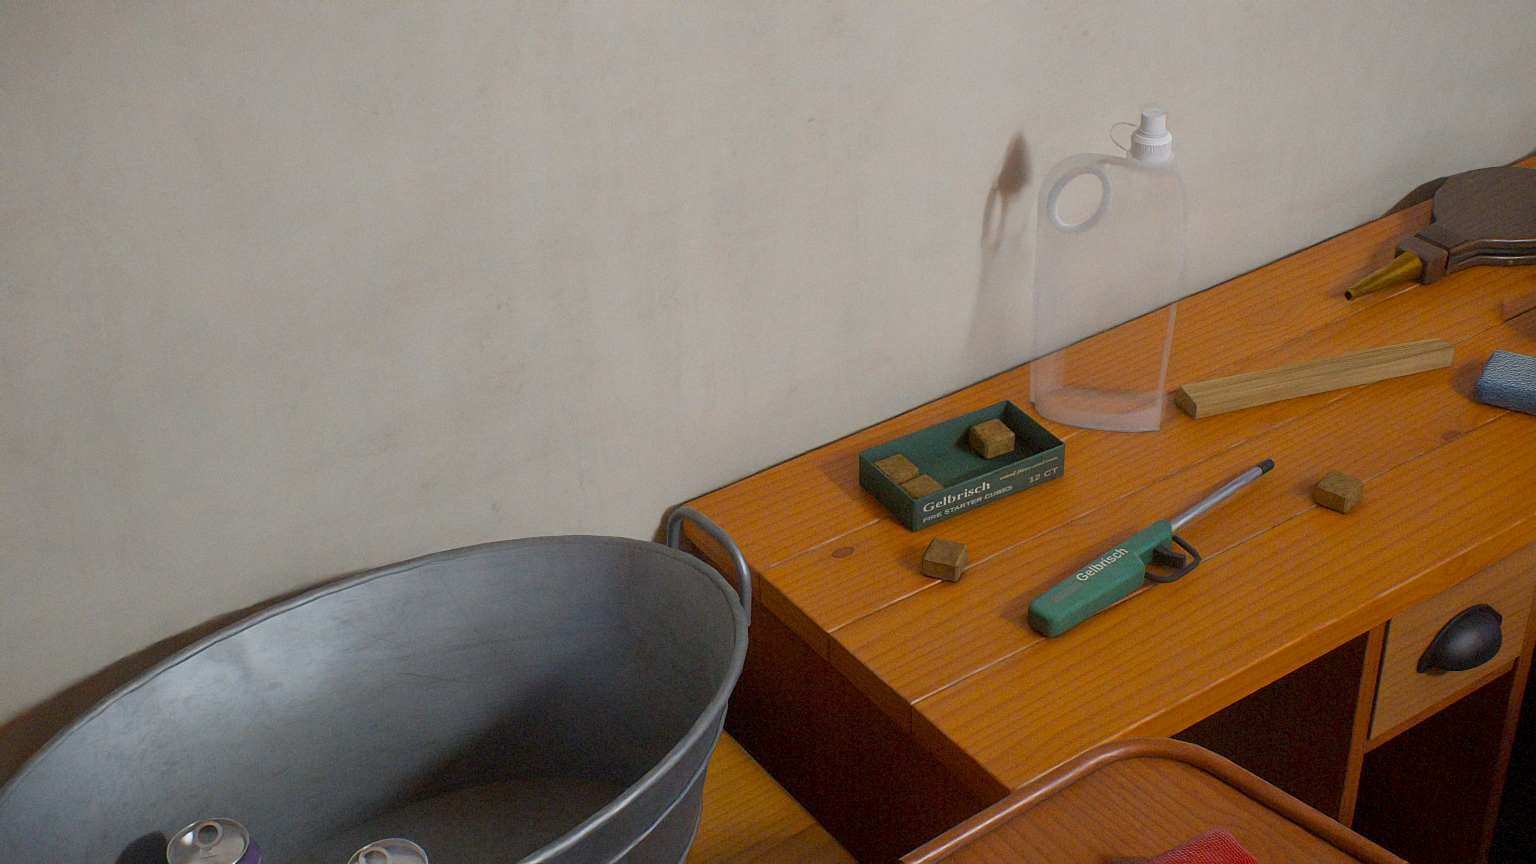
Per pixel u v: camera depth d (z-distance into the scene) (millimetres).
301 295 1483
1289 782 1832
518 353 1617
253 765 1533
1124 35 1844
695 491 1793
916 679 1566
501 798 1625
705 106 1614
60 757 1399
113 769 1440
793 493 1773
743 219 1687
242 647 1501
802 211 1720
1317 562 1672
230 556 1548
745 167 1664
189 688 1480
